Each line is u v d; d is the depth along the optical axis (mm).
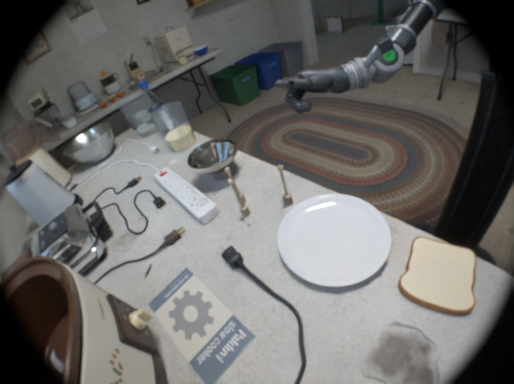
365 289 358
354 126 1940
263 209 539
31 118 1969
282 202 539
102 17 2017
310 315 354
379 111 2003
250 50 3249
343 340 316
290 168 1778
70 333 218
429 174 1376
